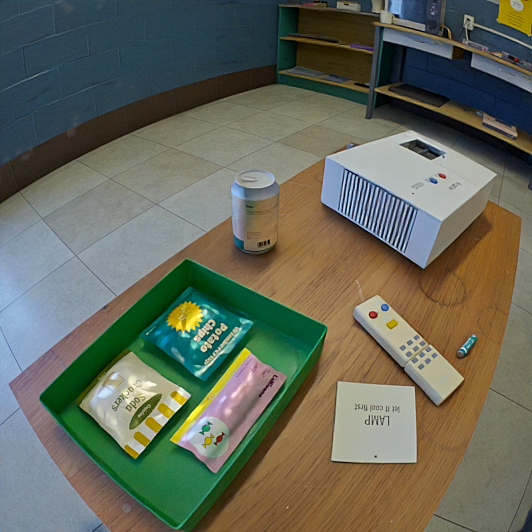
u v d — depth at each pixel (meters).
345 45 2.314
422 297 0.471
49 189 1.498
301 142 1.842
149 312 0.415
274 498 0.278
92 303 0.981
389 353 0.399
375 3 1.926
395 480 0.286
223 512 0.264
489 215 0.644
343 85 2.481
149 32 1.660
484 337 0.416
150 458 0.298
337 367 0.390
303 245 0.545
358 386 0.368
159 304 0.428
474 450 0.659
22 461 0.581
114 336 0.370
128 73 1.727
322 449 0.317
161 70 1.904
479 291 0.481
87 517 0.521
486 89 1.970
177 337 0.379
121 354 0.371
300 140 1.862
